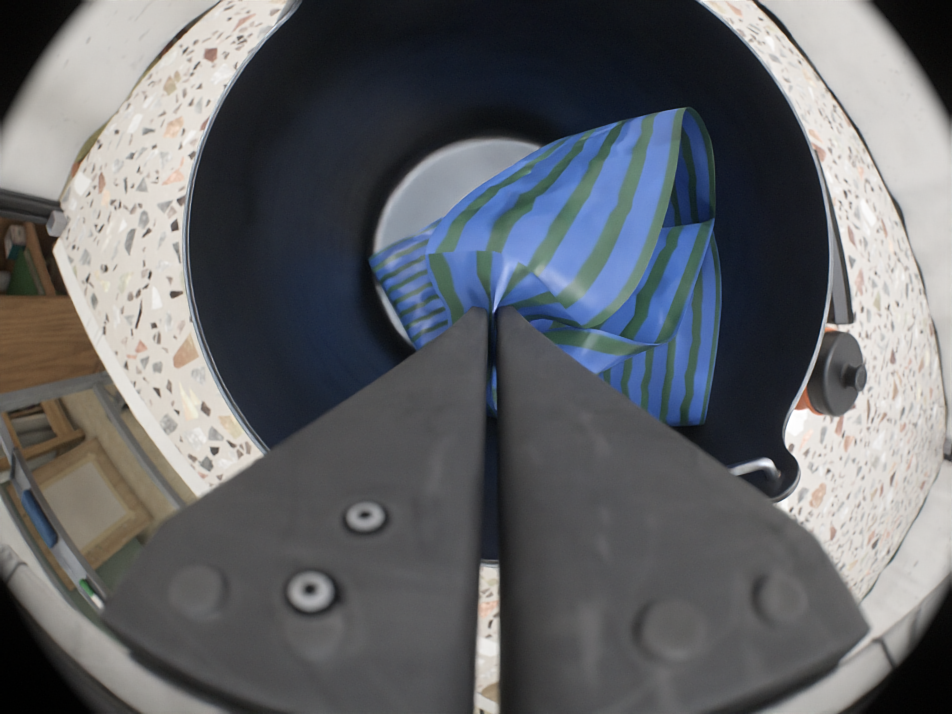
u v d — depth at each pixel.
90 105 0.267
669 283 0.126
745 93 0.167
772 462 0.145
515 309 0.093
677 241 0.137
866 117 0.335
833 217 0.256
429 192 0.357
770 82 0.144
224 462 0.376
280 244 0.215
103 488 1.032
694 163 0.139
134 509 1.116
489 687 0.414
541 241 0.090
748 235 0.217
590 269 0.093
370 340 0.310
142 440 1.150
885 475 0.434
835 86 0.349
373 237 0.356
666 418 0.206
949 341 0.385
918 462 0.445
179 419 0.369
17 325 0.538
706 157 0.132
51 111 0.211
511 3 0.188
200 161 0.138
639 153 0.110
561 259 0.091
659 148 0.108
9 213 0.216
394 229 0.359
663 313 0.119
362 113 0.244
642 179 0.106
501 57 0.244
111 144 0.327
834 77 0.336
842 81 0.327
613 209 0.103
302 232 0.240
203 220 0.149
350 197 0.297
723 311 0.240
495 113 0.319
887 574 0.450
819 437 0.410
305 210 0.240
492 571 0.400
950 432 0.436
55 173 0.293
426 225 0.360
